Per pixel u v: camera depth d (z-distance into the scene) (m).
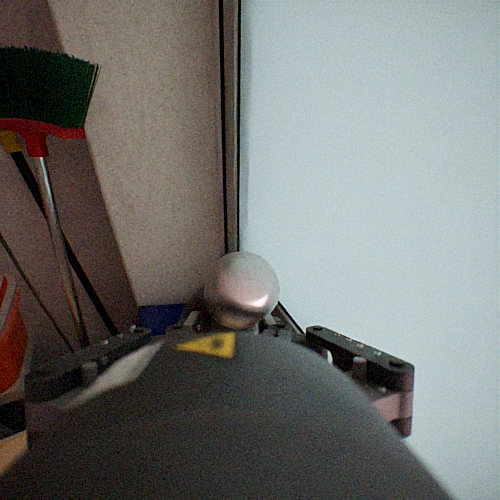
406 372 0.087
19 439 0.473
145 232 0.605
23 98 0.396
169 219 0.616
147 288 0.690
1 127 0.438
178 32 0.434
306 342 0.132
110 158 0.490
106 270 0.855
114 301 0.933
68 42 0.377
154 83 0.458
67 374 0.085
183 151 0.548
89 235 0.770
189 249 0.687
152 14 0.405
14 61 0.361
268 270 0.152
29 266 0.732
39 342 0.875
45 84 0.365
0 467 0.436
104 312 0.807
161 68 0.451
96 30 0.384
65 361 0.092
